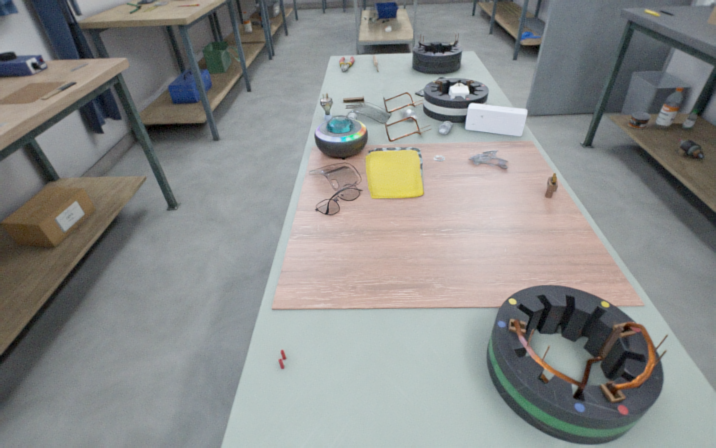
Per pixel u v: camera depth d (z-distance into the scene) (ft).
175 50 12.122
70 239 6.117
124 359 5.223
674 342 1.887
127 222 7.595
